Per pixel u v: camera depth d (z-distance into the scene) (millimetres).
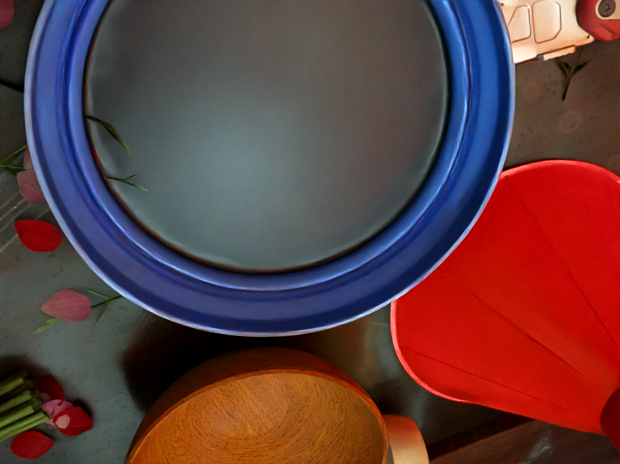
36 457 292
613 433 234
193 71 226
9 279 251
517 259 266
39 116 206
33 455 291
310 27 227
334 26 229
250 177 250
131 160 238
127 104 228
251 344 296
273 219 262
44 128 209
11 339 264
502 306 265
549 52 247
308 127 244
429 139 261
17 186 235
